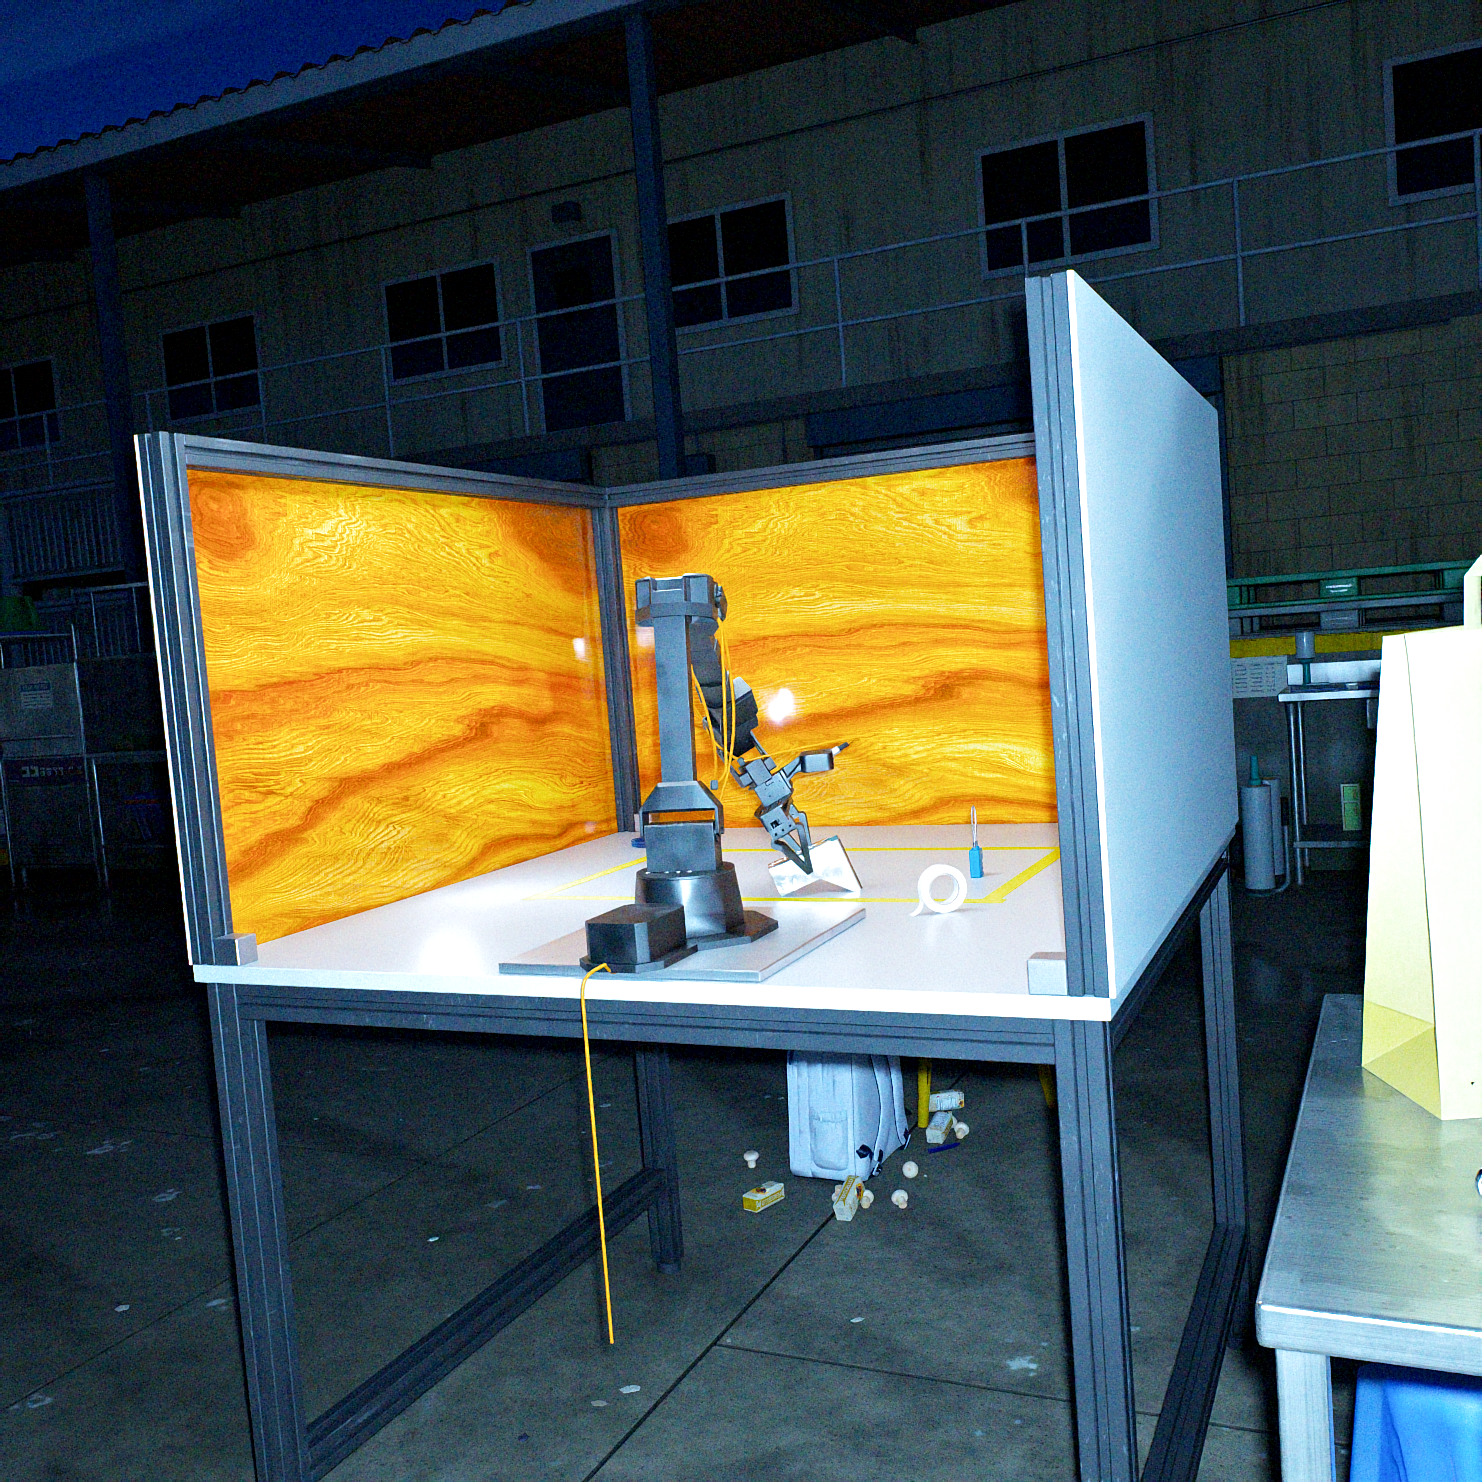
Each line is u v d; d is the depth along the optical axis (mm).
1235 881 6607
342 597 2183
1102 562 1411
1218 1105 2448
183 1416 2521
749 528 2772
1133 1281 2756
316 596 2131
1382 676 1222
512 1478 2254
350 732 2187
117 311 11987
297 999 1844
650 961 1601
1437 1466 1471
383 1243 3209
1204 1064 4020
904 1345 2578
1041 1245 2944
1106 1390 1436
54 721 9129
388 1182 3585
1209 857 2071
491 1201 3408
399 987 1746
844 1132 3298
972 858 2088
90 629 12718
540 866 2526
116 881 9473
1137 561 1601
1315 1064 1321
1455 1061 1158
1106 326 1483
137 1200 3592
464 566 2472
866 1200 3197
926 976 1527
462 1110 4112
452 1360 2258
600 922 1616
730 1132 3760
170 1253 3244
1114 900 1398
